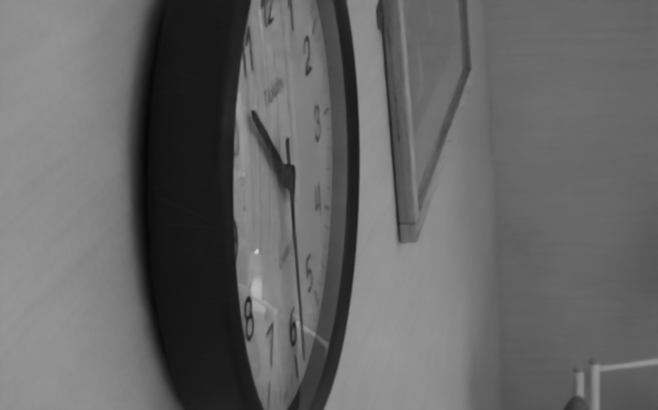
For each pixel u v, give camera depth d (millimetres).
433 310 1232
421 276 1152
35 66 369
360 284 864
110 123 427
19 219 358
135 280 449
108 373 422
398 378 1020
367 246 890
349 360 824
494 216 1939
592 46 1828
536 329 2029
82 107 404
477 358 1665
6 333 349
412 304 1097
